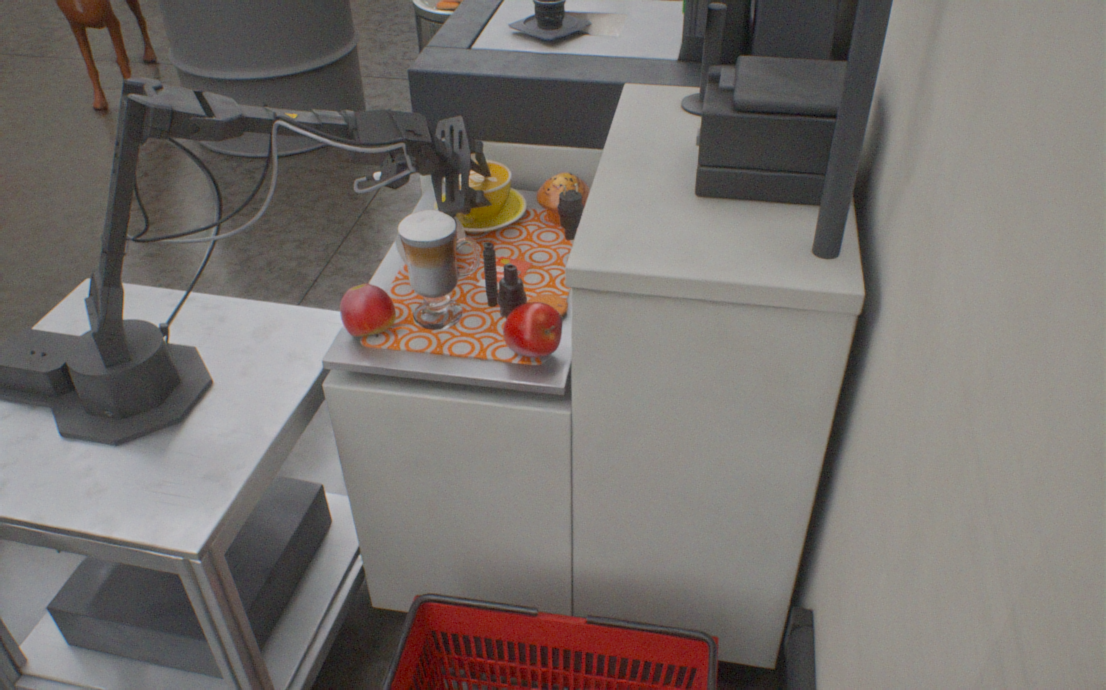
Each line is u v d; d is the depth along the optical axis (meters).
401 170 1.369
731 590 1.382
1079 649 0.437
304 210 2.838
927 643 0.697
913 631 0.742
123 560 1.125
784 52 1.449
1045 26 0.579
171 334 1.403
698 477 1.247
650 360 1.137
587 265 1.063
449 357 1.250
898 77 1.067
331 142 1.134
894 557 0.834
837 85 1.123
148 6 4.365
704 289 1.045
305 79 3.017
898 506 0.840
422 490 1.372
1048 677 0.469
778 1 1.403
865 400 1.056
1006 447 0.570
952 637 0.637
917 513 0.769
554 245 1.463
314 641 1.483
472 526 1.403
